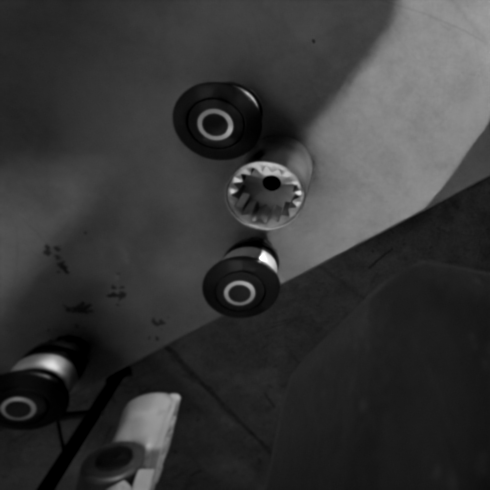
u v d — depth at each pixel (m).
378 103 0.258
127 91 0.228
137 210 0.247
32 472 1.308
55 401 0.228
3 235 0.236
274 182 0.259
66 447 0.971
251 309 0.235
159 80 0.230
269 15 0.232
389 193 0.277
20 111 0.220
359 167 0.268
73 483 1.349
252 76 0.239
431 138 0.272
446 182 0.283
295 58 0.241
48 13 0.211
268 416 1.431
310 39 0.240
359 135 0.262
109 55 0.221
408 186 0.278
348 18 0.241
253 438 1.444
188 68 0.231
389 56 0.251
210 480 1.458
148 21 0.221
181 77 0.231
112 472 0.106
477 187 1.343
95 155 0.234
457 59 0.261
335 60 0.246
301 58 0.242
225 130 0.203
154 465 0.117
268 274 0.233
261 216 0.221
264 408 1.418
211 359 1.324
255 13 0.230
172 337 0.275
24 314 0.251
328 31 0.240
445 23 0.253
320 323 1.368
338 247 0.281
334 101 0.252
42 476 1.319
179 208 0.252
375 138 0.264
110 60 0.222
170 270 0.261
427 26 0.251
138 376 1.289
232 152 0.210
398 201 0.280
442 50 0.257
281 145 0.236
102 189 0.240
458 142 0.277
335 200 0.271
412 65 0.256
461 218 1.364
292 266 0.278
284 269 0.277
